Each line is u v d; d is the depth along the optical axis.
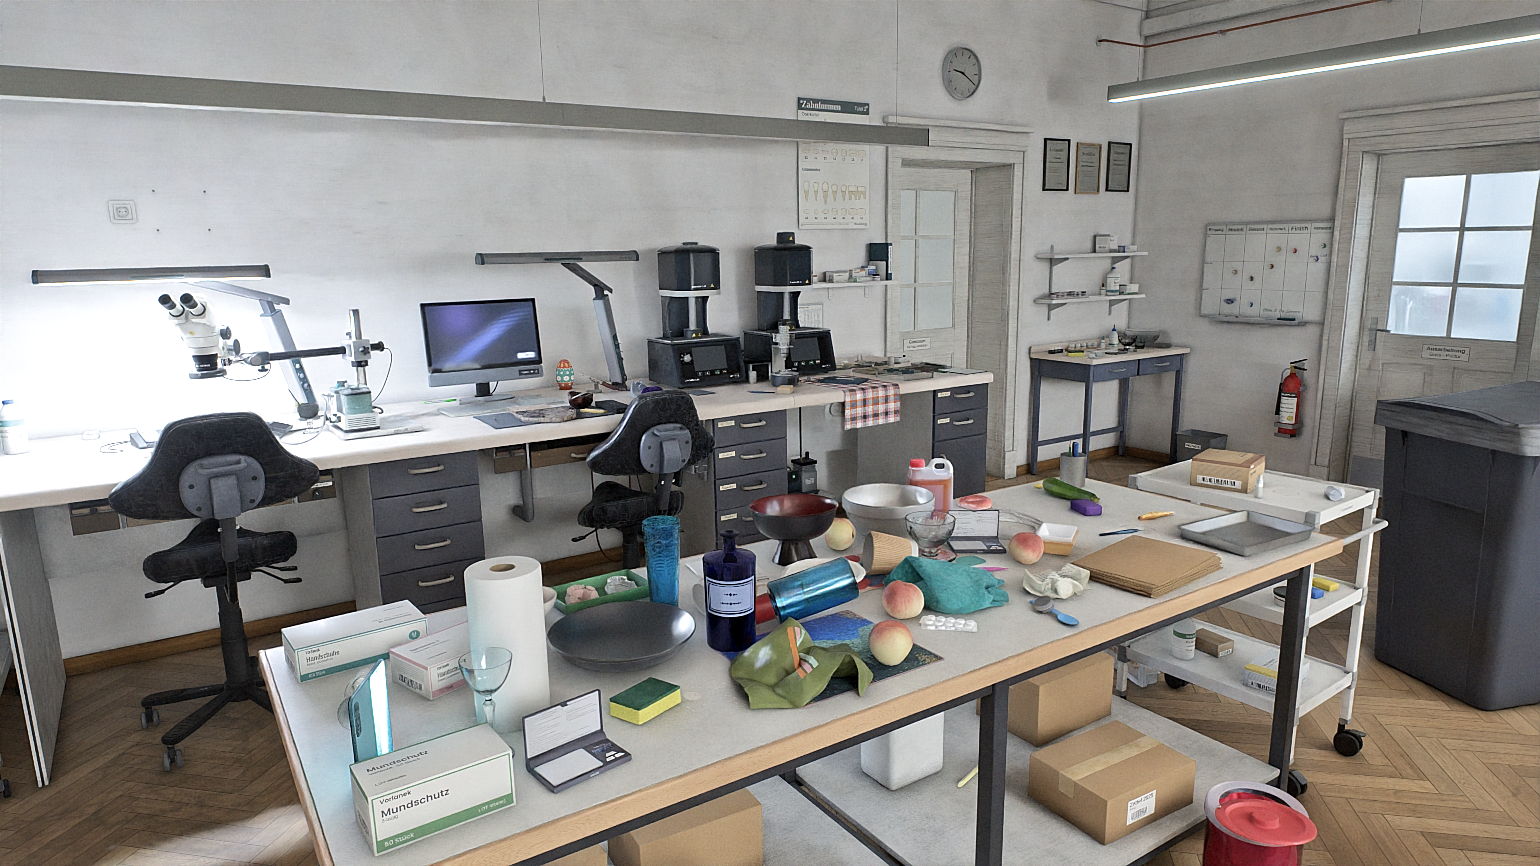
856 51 5.298
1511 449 3.026
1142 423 7.039
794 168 5.196
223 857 2.578
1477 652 3.242
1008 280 6.264
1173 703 3.353
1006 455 6.488
